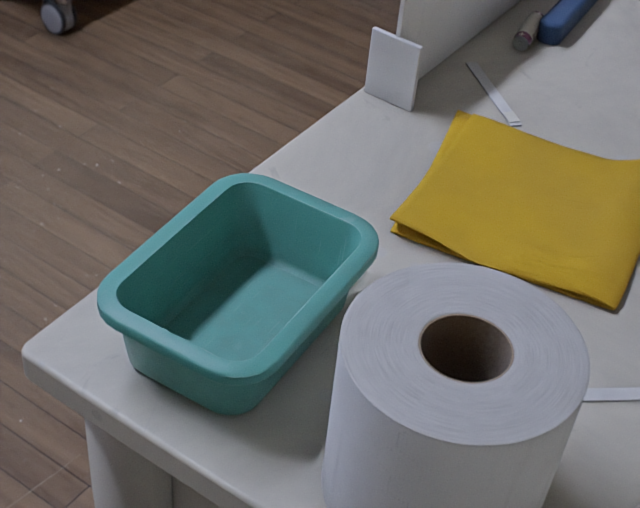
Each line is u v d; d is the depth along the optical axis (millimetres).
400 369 480
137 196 1964
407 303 511
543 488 502
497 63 865
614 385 620
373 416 467
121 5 2455
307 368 611
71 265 1819
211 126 2137
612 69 876
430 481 471
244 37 2390
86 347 608
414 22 783
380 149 767
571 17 897
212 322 627
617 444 588
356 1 2550
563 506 555
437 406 466
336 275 594
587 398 609
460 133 777
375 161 756
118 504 687
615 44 906
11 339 1686
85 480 1506
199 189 1993
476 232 701
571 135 800
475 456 457
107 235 1881
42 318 1725
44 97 2167
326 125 782
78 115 2131
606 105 835
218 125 2142
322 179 736
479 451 454
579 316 660
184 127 2128
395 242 696
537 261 679
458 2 833
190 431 572
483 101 823
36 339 609
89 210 1925
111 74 2245
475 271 530
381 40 783
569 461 577
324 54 2365
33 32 2345
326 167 746
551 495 560
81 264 1823
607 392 614
